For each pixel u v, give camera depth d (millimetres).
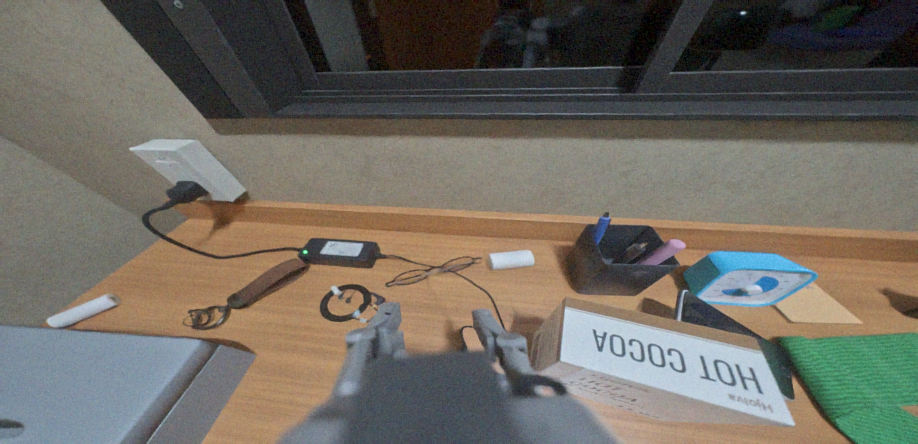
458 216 412
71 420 203
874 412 245
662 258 288
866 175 291
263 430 258
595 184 349
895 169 281
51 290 477
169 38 251
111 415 204
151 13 235
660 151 298
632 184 341
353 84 341
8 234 428
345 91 339
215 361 262
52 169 465
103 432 196
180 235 487
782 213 351
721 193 336
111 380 224
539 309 343
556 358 189
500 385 57
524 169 342
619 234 346
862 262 377
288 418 264
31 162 443
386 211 428
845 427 237
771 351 279
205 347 251
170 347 243
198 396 247
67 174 480
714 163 302
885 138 257
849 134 258
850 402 239
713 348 180
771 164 294
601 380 190
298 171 398
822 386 254
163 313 362
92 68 298
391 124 311
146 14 236
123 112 345
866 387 257
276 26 296
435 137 319
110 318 360
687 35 236
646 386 169
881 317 316
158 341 248
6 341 255
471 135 310
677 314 269
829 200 324
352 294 369
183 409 234
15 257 437
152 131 367
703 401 159
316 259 398
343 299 364
